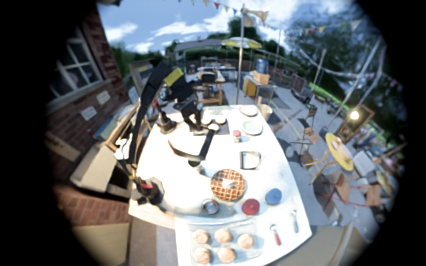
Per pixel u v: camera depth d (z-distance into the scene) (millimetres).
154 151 601
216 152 537
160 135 730
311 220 448
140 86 1259
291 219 219
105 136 430
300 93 3006
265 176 427
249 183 406
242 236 187
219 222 259
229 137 621
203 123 682
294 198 302
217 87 3360
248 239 164
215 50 5858
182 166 457
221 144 579
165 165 534
